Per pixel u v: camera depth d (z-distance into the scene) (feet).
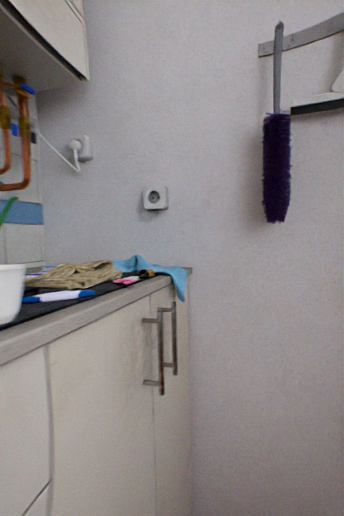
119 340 1.614
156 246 3.098
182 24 2.825
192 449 3.167
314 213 2.607
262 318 2.822
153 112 2.985
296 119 2.588
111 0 3.025
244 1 2.650
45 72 2.668
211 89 2.790
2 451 0.925
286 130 2.387
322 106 2.405
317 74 2.513
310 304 2.680
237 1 2.667
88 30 3.130
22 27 2.227
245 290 2.848
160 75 2.931
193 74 2.830
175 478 2.580
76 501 1.276
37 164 3.421
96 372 1.402
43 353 1.072
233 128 2.758
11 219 3.079
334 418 2.700
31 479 1.039
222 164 2.816
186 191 2.947
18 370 0.964
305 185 2.610
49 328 1.048
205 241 2.929
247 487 3.012
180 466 2.724
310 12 2.510
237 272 2.857
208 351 3.017
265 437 2.911
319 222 2.600
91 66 3.156
